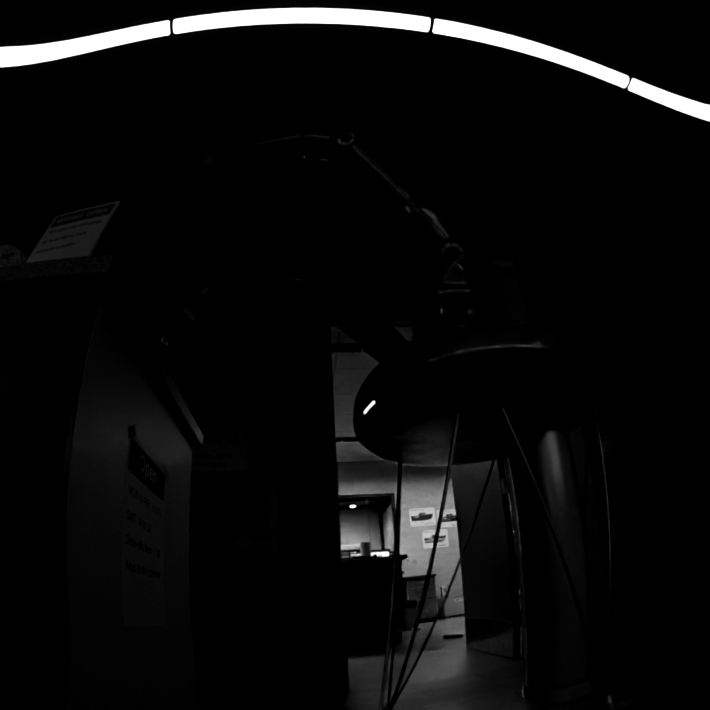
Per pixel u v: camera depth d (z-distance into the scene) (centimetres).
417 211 87.2
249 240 297.9
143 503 66.2
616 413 205.3
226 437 232.5
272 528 209.6
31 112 182.5
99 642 39.1
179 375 246.9
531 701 65.0
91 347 50.4
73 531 40.7
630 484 186.7
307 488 223.8
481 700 75.0
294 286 131.4
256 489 221.2
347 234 304.9
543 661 67.8
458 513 319.1
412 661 253.8
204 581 195.7
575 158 245.3
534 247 318.5
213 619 186.5
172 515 82.5
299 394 248.1
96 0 140.2
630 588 159.7
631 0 146.9
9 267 50.5
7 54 149.2
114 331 58.1
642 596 157.0
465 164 255.0
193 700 69.2
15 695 28.0
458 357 74.0
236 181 258.5
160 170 243.6
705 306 317.4
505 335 74.2
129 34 156.2
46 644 30.4
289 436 236.3
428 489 740.7
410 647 60.8
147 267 281.6
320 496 222.4
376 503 2132.8
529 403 79.3
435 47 186.2
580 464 201.1
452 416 81.5
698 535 171.6
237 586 196.4
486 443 96.3
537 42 174.5
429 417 81.8
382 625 385.1
